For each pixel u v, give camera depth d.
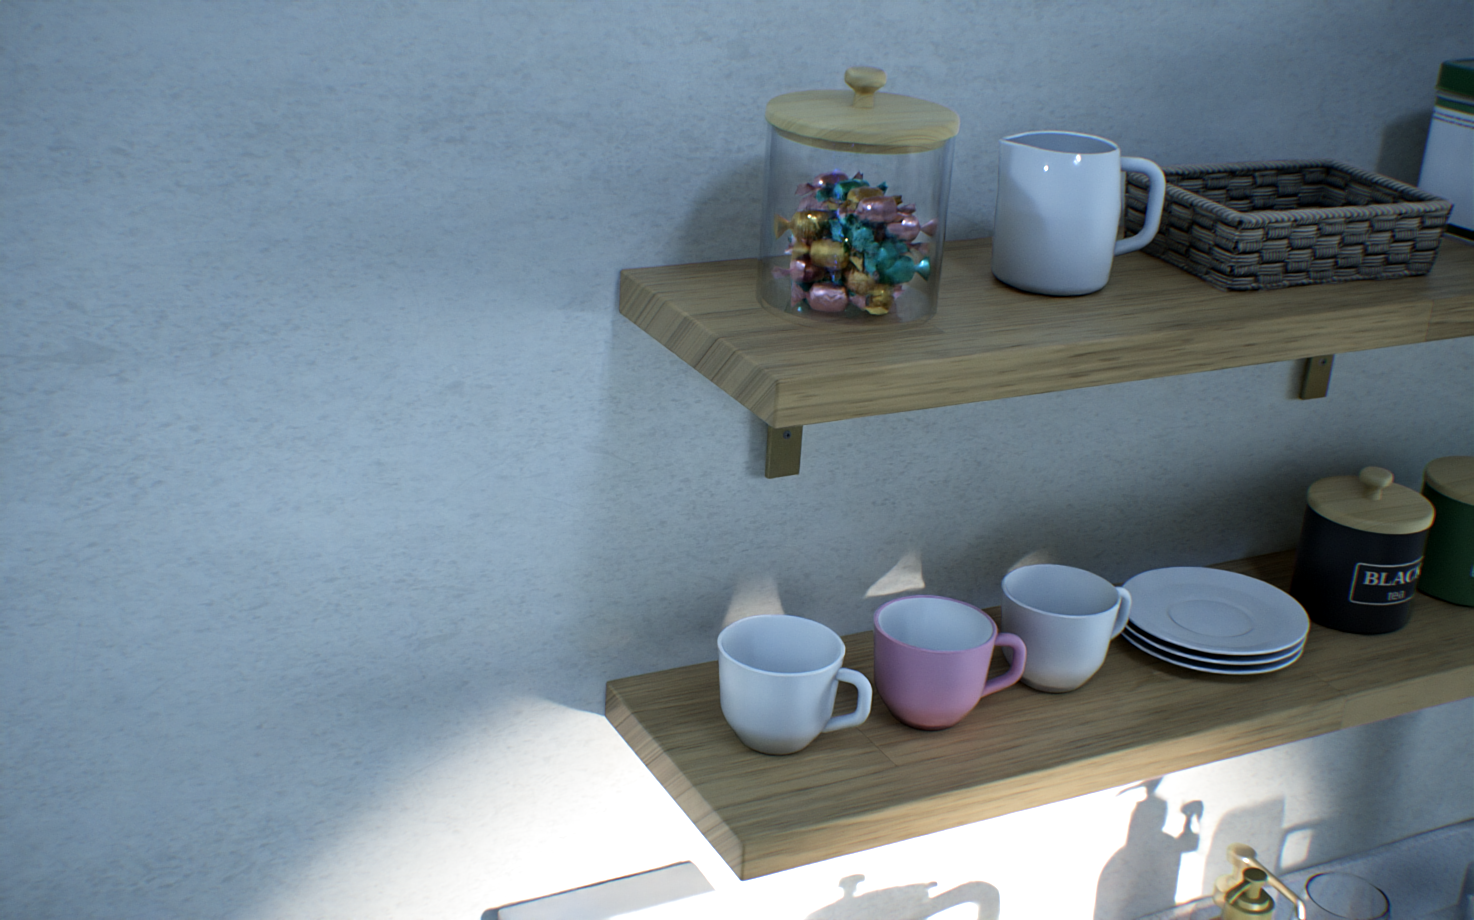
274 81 0.957
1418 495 1.338
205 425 1.011
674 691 1.194
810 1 1.081
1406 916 1.717
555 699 1.190
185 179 0.955
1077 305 1.075
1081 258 1.073
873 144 0.962
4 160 0.911
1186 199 1.135
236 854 1.126
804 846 1.064
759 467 1.194
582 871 1.256
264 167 0.971
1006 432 1.279
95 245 0.947
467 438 1.088
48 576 1.003
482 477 1.103
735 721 1.115
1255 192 1.237
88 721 1.047
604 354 1.109
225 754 1.096
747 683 1.096
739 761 1.120
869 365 0.957
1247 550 1.439
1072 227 1.063
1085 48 1.184
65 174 0.927
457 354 1.064
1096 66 1.193
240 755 1.100
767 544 1.221
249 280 0.991
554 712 1.194
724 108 1.082
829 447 1.213
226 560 1.048
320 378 1.031
